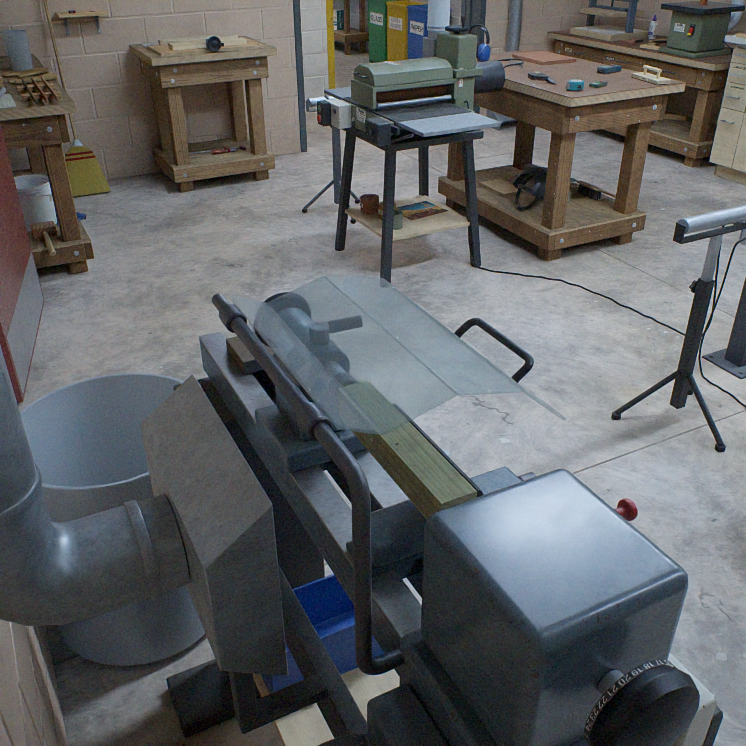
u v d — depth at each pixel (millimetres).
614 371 3149
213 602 725
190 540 739
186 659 1965
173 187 5275
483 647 647
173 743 1768
